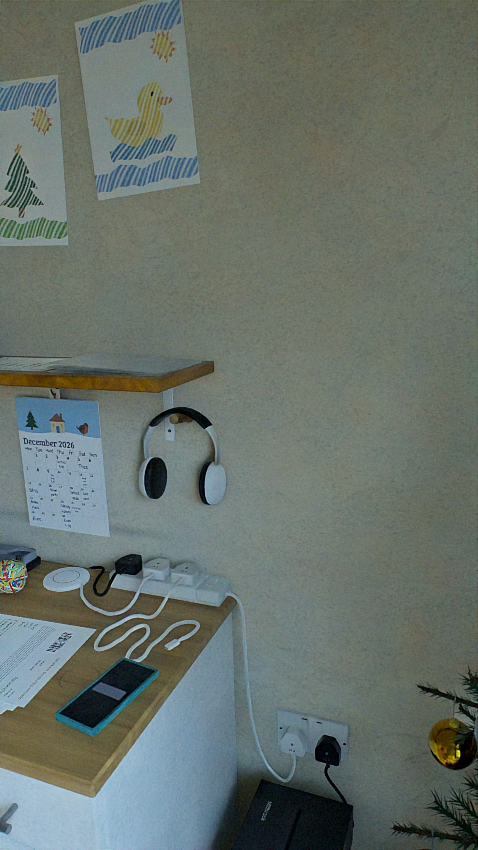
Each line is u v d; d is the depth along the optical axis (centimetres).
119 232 113.3
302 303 104.0
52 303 122.5
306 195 99.5
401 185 94.0
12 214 120.7
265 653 123.8
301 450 110.4
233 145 101.9
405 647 112.2
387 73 91.0
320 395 106.7
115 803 83.1
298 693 123.2
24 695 91.9
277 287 104.9
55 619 112.9
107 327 119.1
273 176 100.7
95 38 105.9
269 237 103.3
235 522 119.0
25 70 112.5
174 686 95.9
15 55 112.5
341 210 98.1
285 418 110.1
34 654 102.0
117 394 122.0
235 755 128.7
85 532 131.9
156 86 104.0
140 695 91.6
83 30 106.4
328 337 103.7
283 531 115.7
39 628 109.6
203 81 101.2
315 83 95.0
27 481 134.4
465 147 89.6
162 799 96.8
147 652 101.2
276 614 120.6
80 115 110.6
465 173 90.4
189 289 110.9
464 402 98.2
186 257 109.7
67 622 111.8
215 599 115.3
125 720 86.4
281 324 106.2
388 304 98.9
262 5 95.1
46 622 111.5
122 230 113.0
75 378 98.7
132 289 115.2
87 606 117.1
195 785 109.2
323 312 103.0
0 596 121.7
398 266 96.9
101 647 102.8
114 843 83.5
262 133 99.7
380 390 102.6
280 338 106.9
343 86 93.6
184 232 108.7
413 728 115.5
